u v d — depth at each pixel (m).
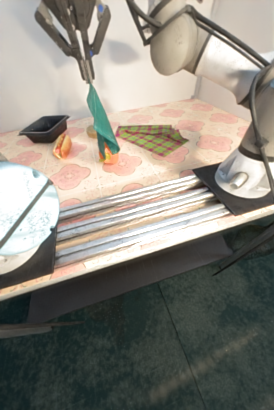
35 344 0.904
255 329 0.875
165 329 0.905
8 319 0.998
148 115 0.795
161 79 0.811
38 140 0.654
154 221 0.345
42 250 0.277
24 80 0.666
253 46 0.562
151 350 0.849
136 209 0.334
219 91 0.756
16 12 0.533
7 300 1.074
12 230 0.124
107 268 0.946
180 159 0.502
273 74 0.267
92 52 0.265
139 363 0.819
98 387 0.774
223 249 0.971
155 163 0.498
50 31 0.233
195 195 0.355
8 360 0.866
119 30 0.635
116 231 0.335
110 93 0.793
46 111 0.772
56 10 0.216
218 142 0.557
